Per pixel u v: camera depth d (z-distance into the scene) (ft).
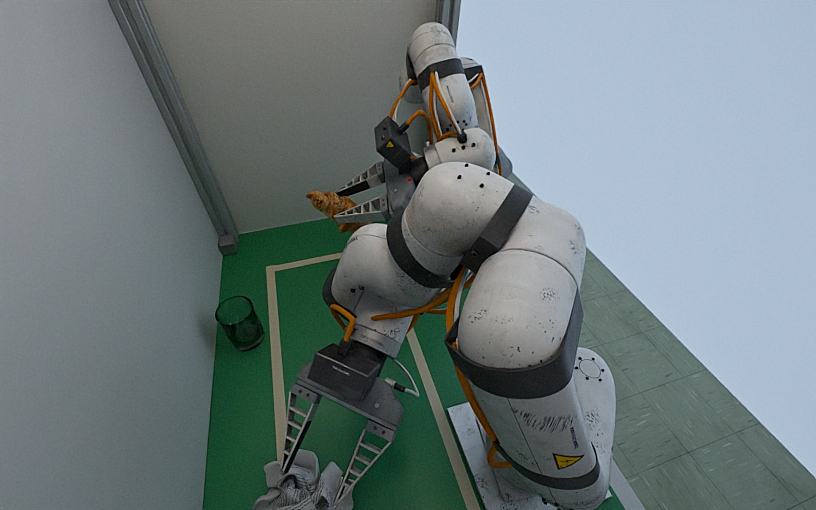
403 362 2.305
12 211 0.990
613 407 1.215
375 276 1.281
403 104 2.810
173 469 1.551
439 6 2.363
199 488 1.753
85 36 1.549
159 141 2.136
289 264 2.922
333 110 2.681
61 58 1.349
